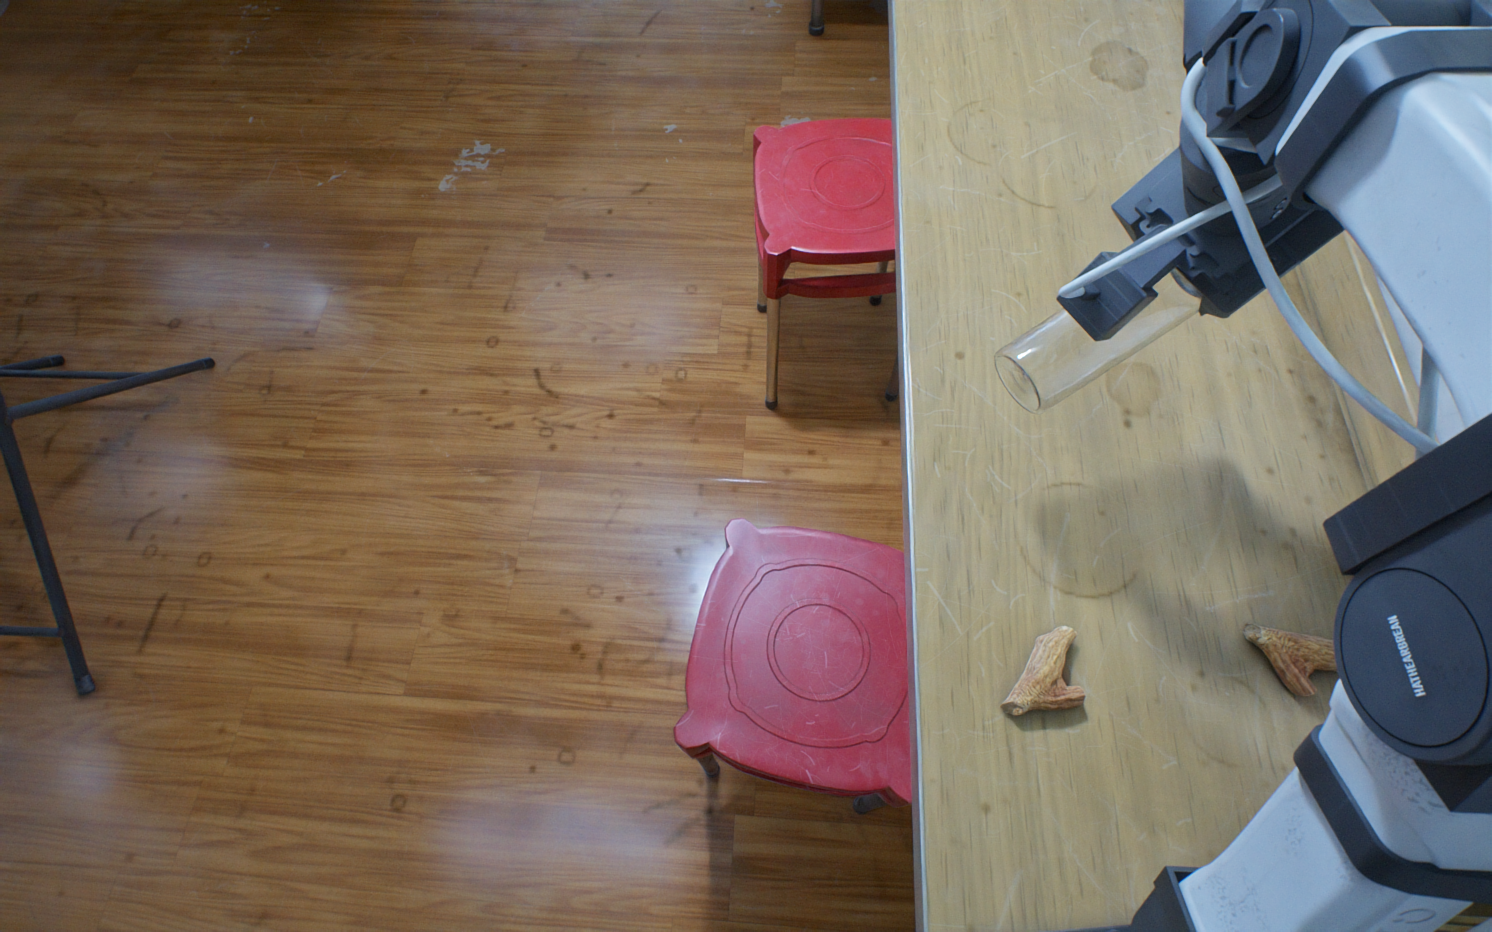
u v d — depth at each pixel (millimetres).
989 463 658
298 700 1345
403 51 2132
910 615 613
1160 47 891
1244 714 562
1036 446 664
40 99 2085
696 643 898
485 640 1383
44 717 1344
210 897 1212
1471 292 238
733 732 854
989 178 806
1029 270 750
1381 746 257
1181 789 540
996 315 727
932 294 740
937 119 848
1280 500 636
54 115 2054
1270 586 603
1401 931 289
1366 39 278
